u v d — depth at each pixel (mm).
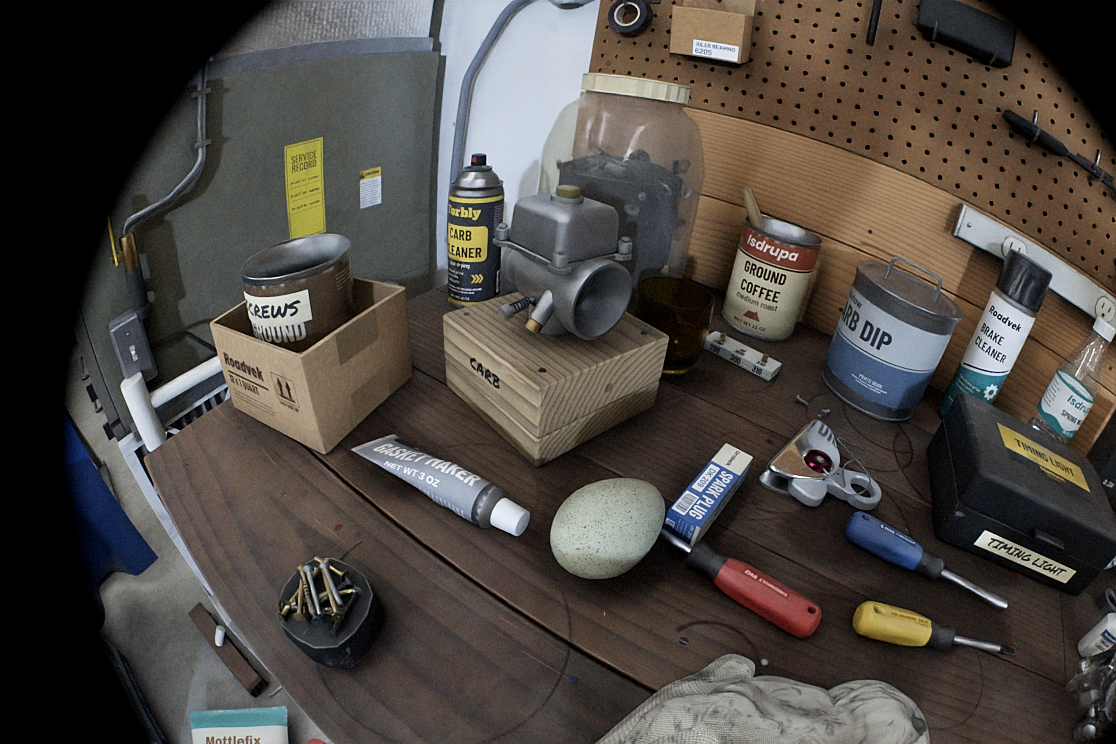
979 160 436
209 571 252
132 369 428
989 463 346
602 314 395
